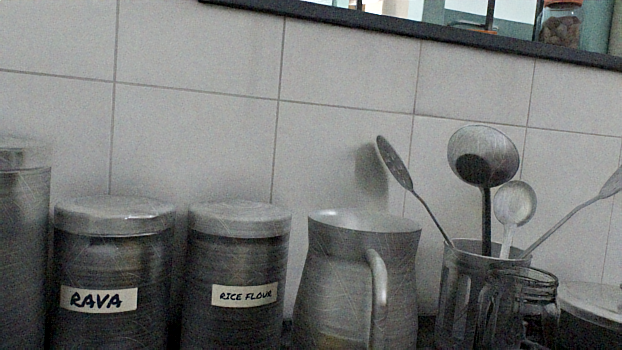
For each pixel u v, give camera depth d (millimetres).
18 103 504
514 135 695
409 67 633
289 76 586
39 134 513
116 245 417
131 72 533
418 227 390
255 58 572
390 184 644
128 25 526
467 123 669
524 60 685
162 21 536
